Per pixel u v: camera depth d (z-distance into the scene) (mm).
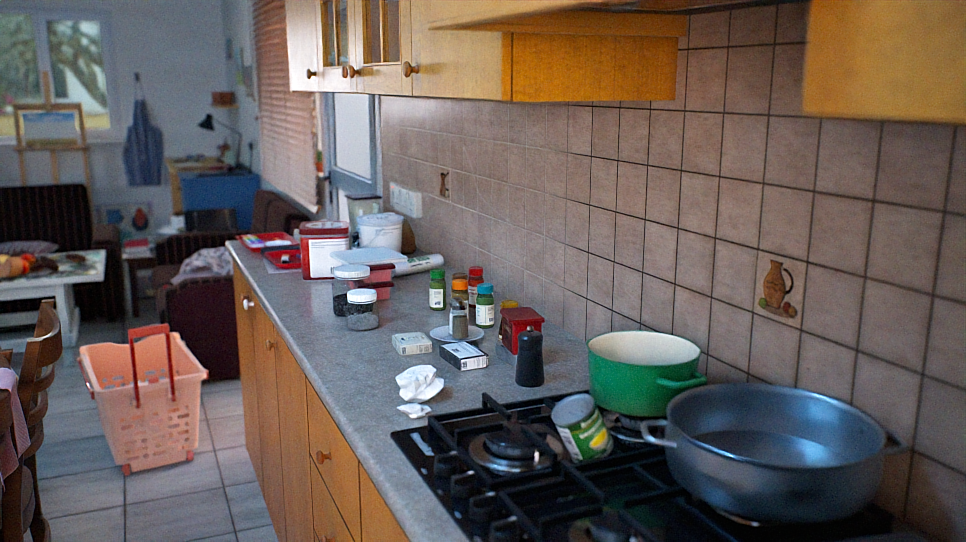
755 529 1053
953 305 998
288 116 4617
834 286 1166
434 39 1587
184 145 7753
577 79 1377
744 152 1311
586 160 1767
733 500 983
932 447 1043
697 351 1331
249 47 6202
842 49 695
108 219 7555
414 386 1482
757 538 1032
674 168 1484
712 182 1390
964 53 595
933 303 1023
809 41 728
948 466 1024
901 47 643
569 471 1113
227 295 4056
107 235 5286
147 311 5467
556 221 1918
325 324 1971
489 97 1374
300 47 2761
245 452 3386
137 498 3011
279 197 4961
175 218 5690
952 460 1018
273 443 2422
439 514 1104
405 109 2872
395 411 1450
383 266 2155
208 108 7768
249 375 2845
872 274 1104
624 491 1150
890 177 1064
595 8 1284
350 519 1515
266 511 2920
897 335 1076
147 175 7655
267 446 2561
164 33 7482
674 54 1442
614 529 999
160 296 4373
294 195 4688
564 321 1927
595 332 1799
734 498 981
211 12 7601
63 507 2946
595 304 1788
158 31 7459
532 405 1419
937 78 617
